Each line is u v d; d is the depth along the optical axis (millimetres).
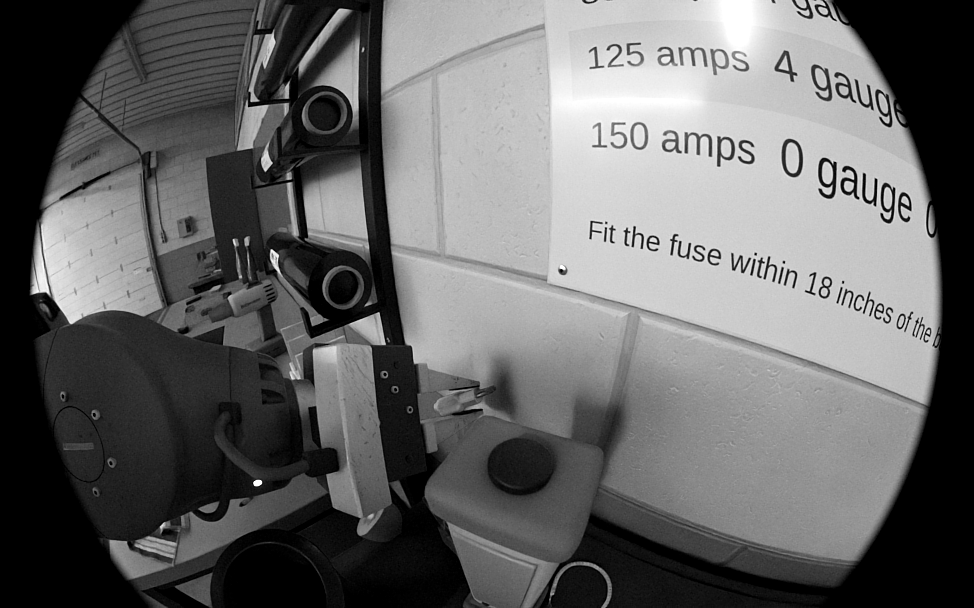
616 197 172
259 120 1052
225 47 1783
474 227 272
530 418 301
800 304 105
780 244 107
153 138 2456
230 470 95
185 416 87
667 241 158
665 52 112
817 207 84
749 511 143
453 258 306
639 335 194
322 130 276
